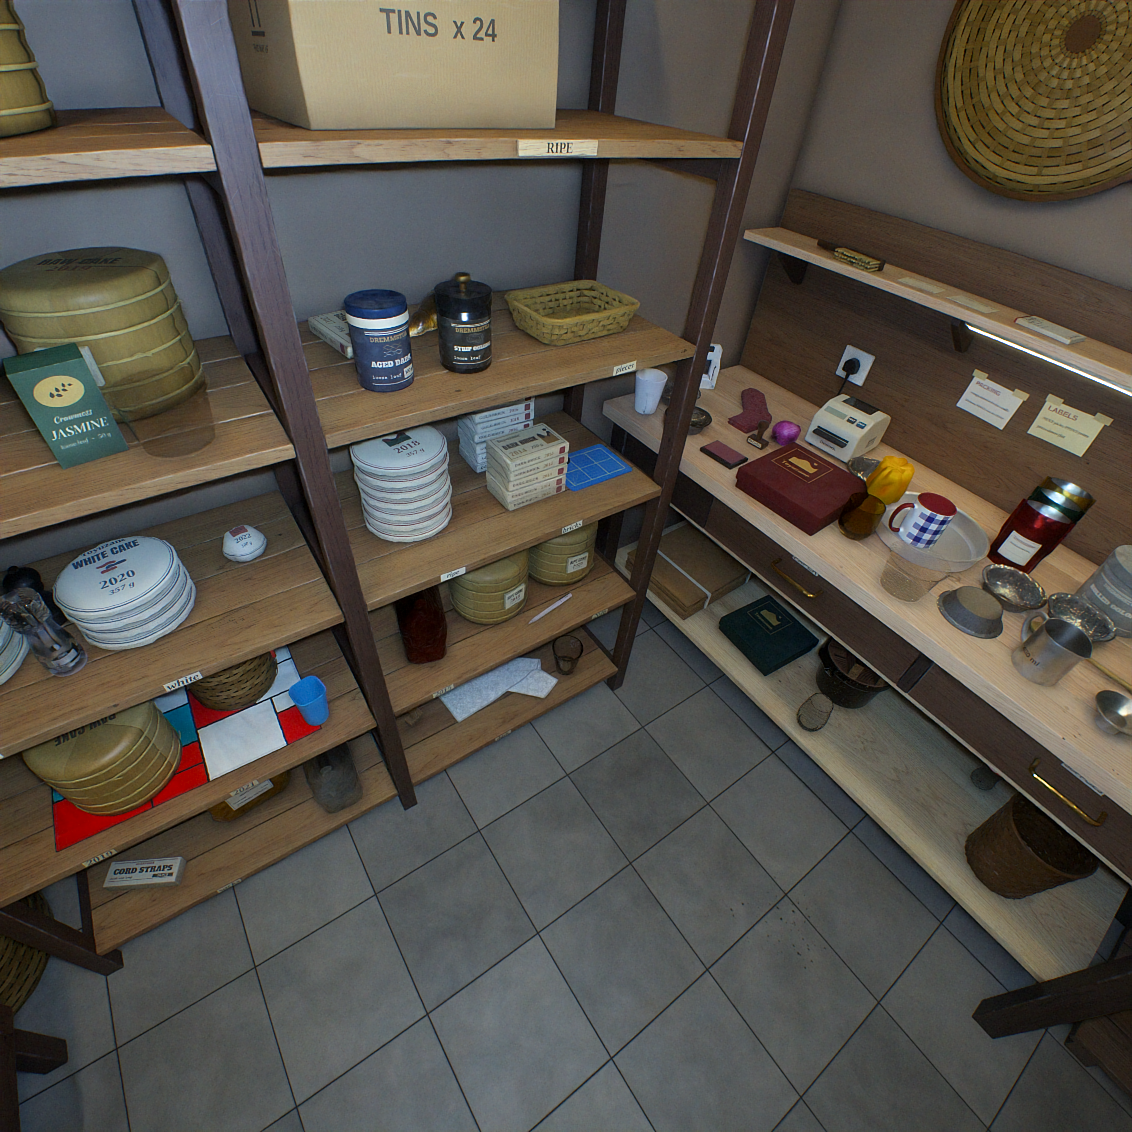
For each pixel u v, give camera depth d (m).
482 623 1.418
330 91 0.580
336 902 1.366
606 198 1.227
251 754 1.128
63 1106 1.037
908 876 1.508
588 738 1.752
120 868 1.234
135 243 0.815
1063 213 1.072
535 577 1.542
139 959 1.237
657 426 1.507
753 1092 1.154
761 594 1.964
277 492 1.184
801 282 1.568
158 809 1.033
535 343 1.015
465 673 1.315
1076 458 1.185
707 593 1.851
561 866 1.472
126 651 0.867
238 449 0.708
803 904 1.442
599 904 1.412
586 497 1.252
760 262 1.639
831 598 1.217
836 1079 1.177
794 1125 1.116
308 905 1.355
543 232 1.193
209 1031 1.156
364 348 0.795
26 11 0.612
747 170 0.875
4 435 0.697
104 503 0.633
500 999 1.249
